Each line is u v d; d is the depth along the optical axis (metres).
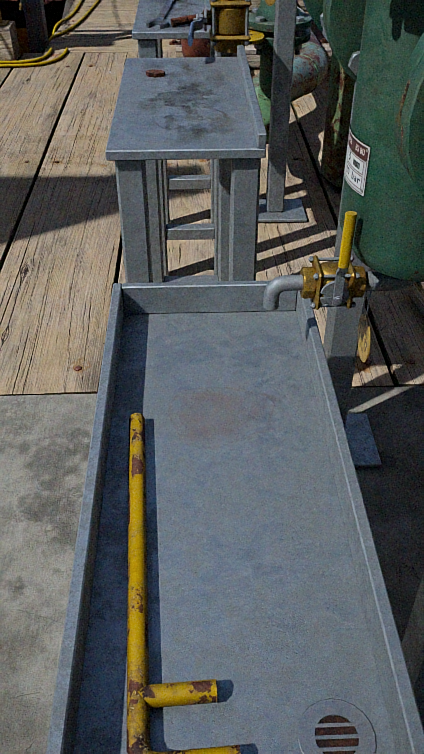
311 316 0.909
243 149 0.945
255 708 0.559
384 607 0.578
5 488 1.274
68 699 0.519
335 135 2.174
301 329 0.953
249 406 0.841
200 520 0.706
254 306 0.992
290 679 0.577
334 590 0.643
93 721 0.551
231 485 0.743
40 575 1.129
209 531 0.695
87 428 1.397
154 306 0.987
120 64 3.385
